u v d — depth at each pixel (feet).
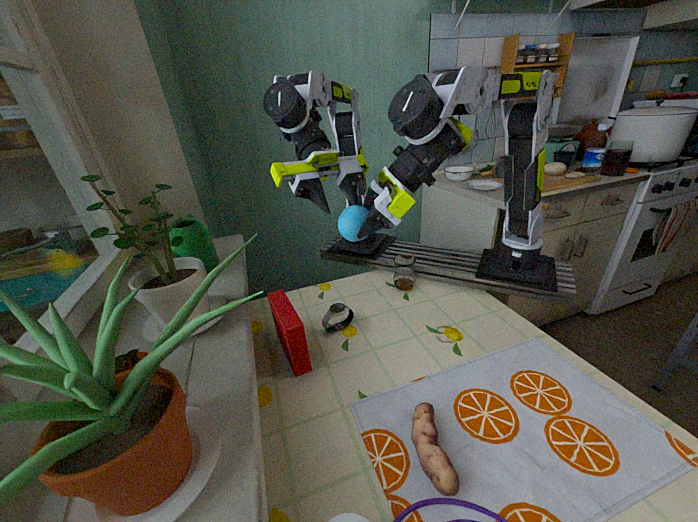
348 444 1.548
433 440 1.424
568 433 1.505
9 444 1.273
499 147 5.572
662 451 1.398
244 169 4.342
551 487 1.308
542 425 1.552
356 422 1.649
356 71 4.261
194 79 3.708
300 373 1.964
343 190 1.788
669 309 5.805
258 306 2.724
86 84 2.390
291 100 1.508
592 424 1.535
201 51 3.614
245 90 3.930
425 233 5.700
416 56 4.436
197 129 3.944
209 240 2.525
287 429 1.648
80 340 1.864
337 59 4.119
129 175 2.747
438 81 1.397
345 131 2.523
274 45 3.821
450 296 2.622
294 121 1.594
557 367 1.865
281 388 1.895
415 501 1.303
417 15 4.204
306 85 1.634
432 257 3.010
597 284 5.337
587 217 4.434
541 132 1.884
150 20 2.722
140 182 2.799
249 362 1.586
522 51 4.902
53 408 0.805
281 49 3.864
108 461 0.882
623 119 4.539
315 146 1.671
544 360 1.921
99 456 0.897
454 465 1.417
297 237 5.076
